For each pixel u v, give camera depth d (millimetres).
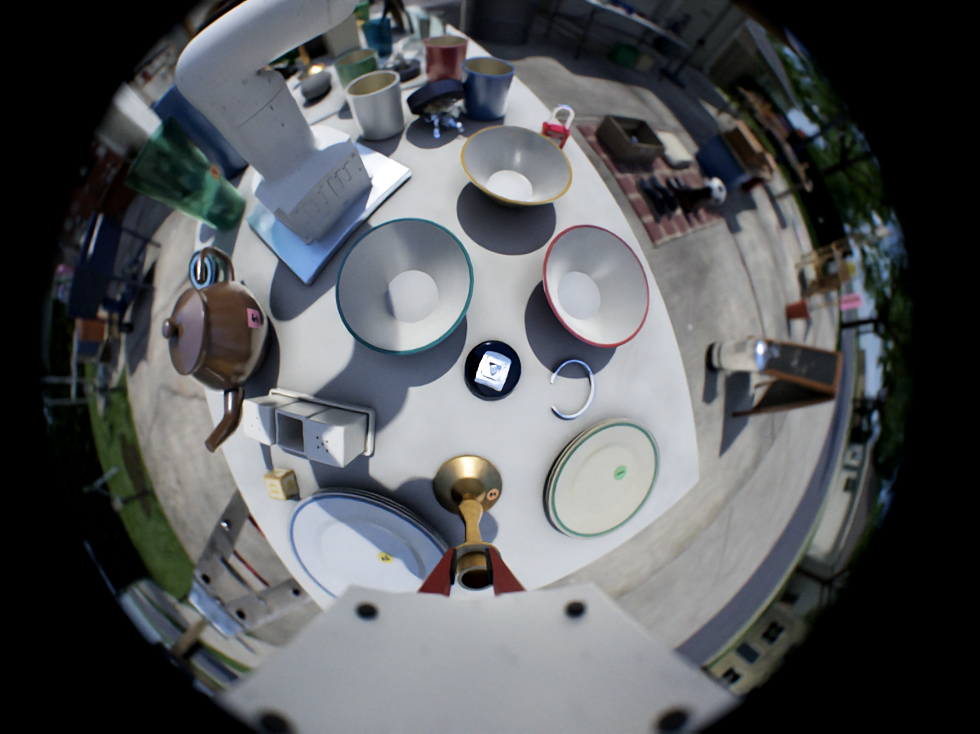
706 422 1116
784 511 1253
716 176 1208
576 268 291
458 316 226
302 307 271
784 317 1319
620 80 1320
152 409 784
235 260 263
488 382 266
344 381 271
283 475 231
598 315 288
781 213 1551
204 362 156
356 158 215
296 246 261
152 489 682
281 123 127
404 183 292
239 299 195
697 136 1365
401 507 249
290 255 260
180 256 892
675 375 308
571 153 319
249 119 95
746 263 1264
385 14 249
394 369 277
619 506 274
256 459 249
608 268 275
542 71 1219
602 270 281
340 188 231
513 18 914
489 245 295
